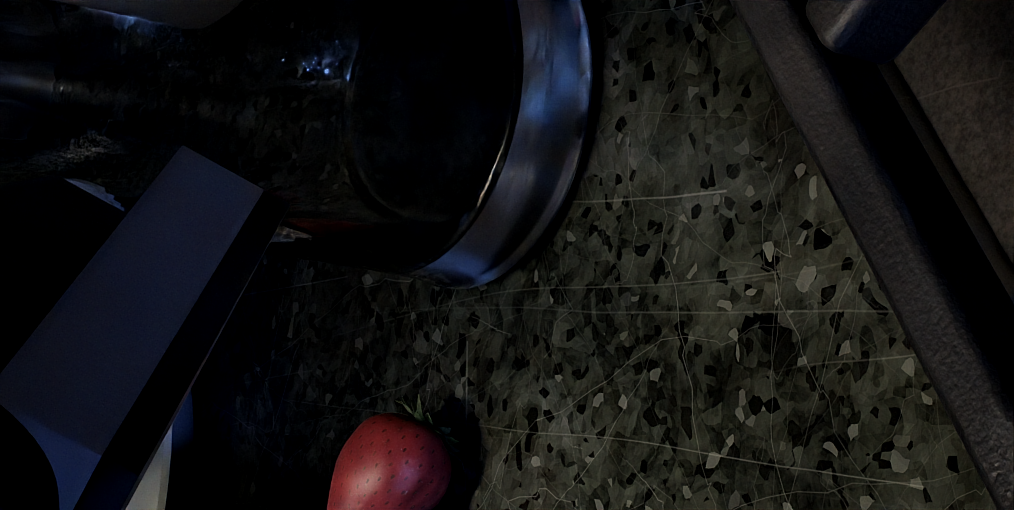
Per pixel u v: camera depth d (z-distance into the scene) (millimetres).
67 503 75
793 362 319
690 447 337
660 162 353
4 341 87
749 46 337
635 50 363
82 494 75
